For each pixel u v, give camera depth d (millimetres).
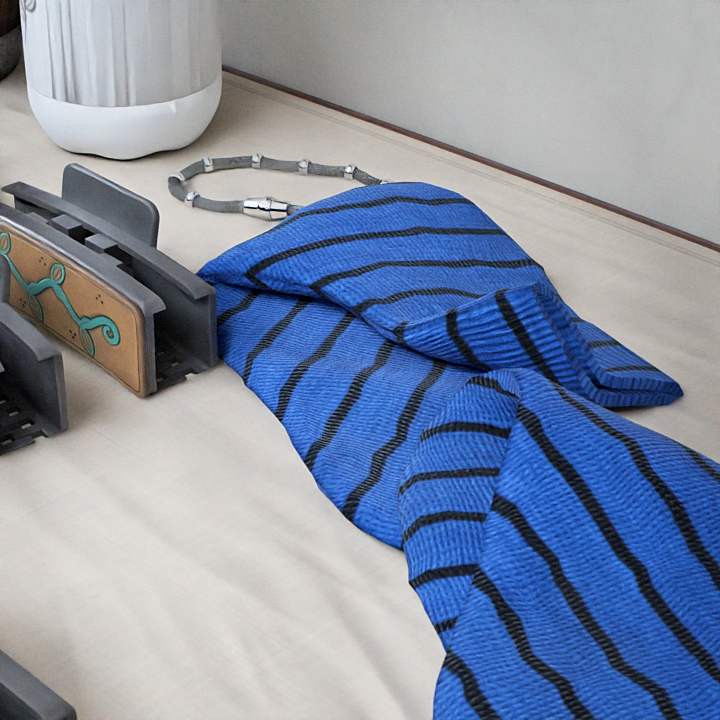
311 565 394
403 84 608
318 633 374
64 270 458
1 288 438
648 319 480
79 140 577
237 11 657
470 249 488
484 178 562
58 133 580
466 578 373
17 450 440
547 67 553
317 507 413
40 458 437
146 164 582
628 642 345
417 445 410
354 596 384
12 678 321
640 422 437
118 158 582
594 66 537
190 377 466
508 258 490
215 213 548
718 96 506
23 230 470
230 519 411
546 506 367
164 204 556
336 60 629
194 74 564
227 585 390
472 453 401
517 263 489
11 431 443
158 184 569
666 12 505
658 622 348
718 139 514
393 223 490
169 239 535
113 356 458
